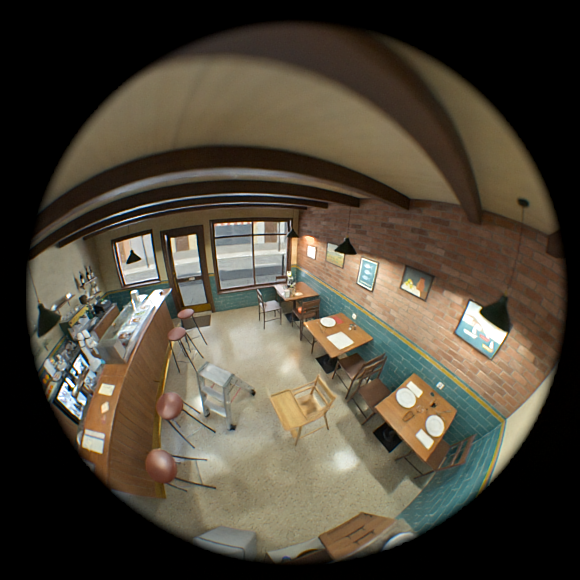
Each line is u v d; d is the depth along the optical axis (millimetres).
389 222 1637
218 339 2982
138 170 395
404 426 924
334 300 2975
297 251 4165
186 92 133
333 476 954
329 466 1078
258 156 664
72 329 767
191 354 2491
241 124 401
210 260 3331
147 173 435
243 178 1264
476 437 470
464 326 949
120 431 468
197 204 1791
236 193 1347
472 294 873
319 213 2959
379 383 1716
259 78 160
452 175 310
